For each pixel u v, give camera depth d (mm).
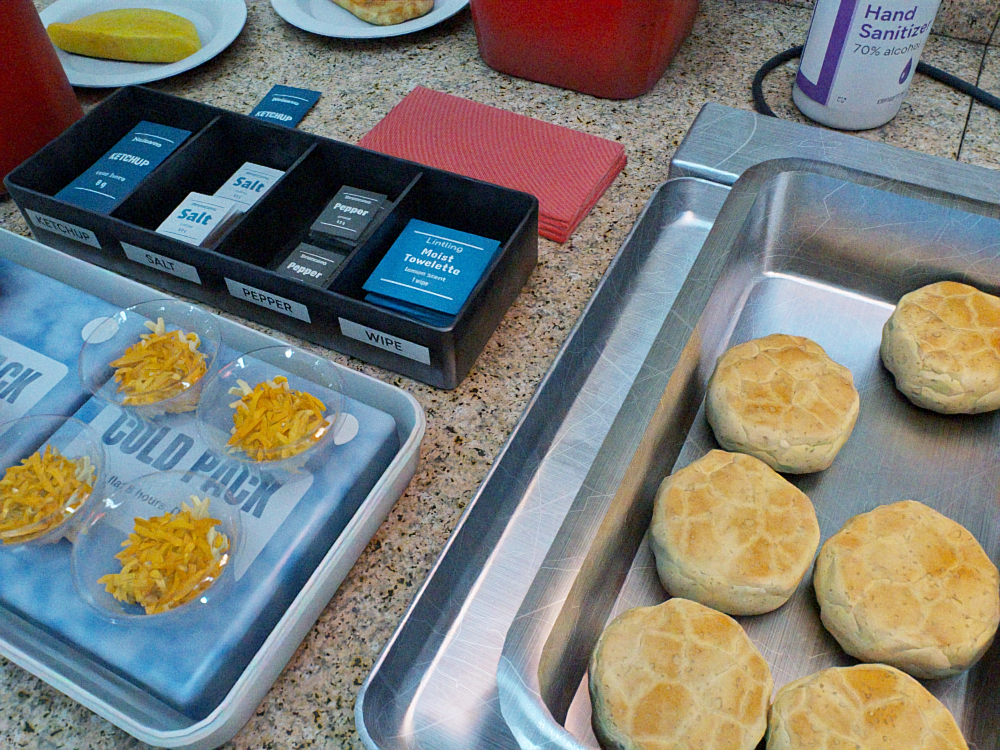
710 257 389
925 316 401
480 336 450
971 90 600
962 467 389
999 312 403
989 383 384
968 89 602
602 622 346
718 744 284
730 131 510
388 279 459
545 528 377
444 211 510
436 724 325
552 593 288
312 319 451
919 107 597
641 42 569
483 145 561
